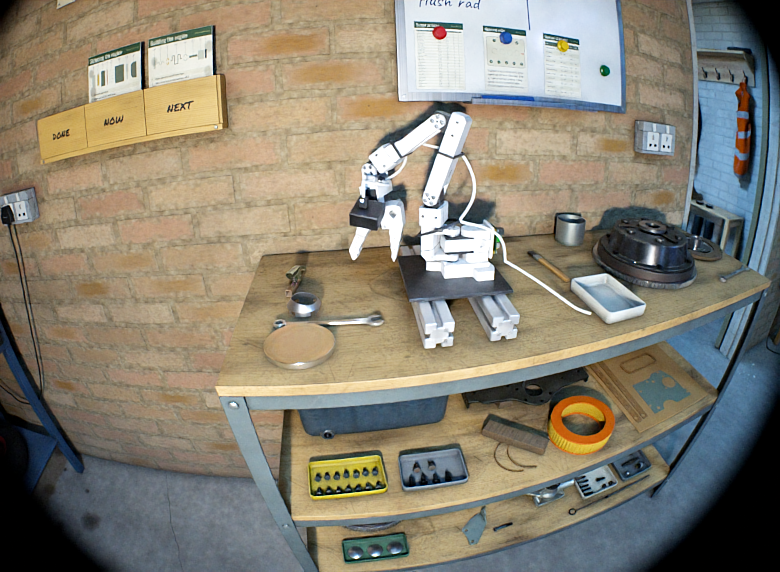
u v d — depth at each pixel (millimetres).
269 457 1101
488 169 854
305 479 670
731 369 660
